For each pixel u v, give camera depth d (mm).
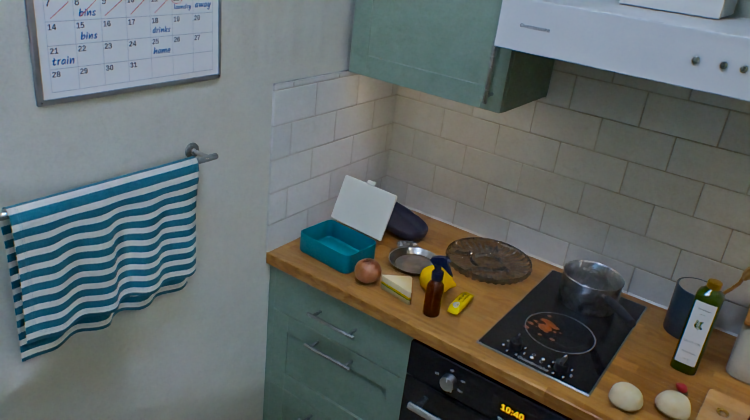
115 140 1368
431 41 1727
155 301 1615
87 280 1333
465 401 1613
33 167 1240
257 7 1571
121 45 1297
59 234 1240
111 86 1308
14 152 1201
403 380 1750
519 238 2082
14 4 1117
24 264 1201
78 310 1344
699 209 1737
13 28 1128
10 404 1372
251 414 2136
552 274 1962
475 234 2170
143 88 1372
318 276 1814
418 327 1642
